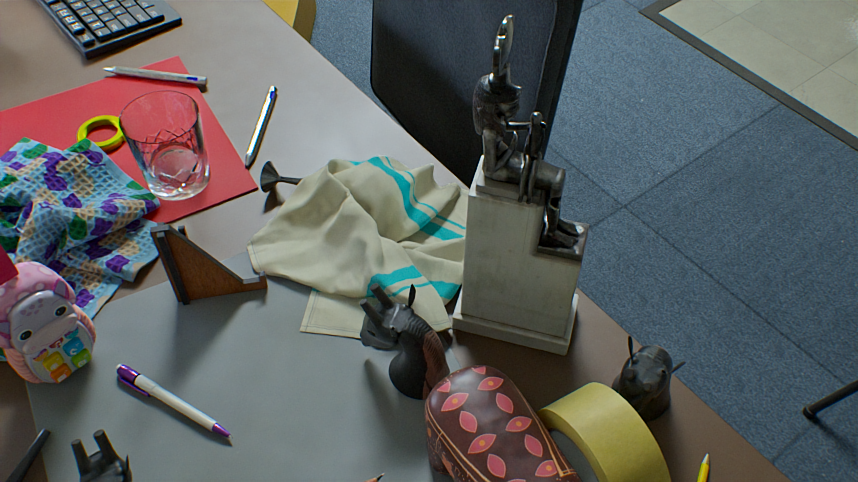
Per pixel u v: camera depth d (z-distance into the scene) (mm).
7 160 964
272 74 1078
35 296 692
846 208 1935
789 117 2136
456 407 659
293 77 1074
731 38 2348
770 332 1710
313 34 2338
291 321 828
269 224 897
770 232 1885
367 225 839
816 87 2214
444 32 1167
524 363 802
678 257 1835
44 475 724
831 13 2429
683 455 743
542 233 724
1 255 662
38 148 977
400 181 883
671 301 1757
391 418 760
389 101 1405
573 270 717
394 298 829
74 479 720
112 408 764
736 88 2208
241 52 1106
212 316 831
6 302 681
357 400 772
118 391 775
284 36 1130
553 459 633
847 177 1999
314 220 899
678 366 693
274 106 1038
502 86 609
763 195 1958
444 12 1144
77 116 1017
